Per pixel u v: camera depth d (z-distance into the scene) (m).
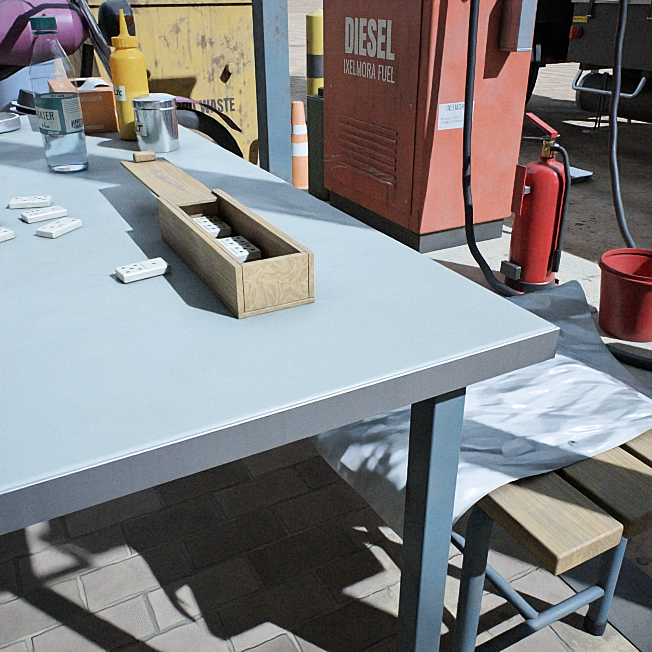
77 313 0.575
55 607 1.216
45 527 1.396
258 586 1.256
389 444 0.913
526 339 0.537
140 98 1.094
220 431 0.430
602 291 1.808
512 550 1.333
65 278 0.645
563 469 0.861
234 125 2.651
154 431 0.422
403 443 0.906
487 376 0.533
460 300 0.596
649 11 3.344
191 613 1.203
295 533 1.377
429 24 2.023
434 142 2.190
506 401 0.998
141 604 1.221
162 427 0.426
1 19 2.099
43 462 0.395
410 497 0.665
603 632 1.158
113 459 0.401
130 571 1.290
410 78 2.156
